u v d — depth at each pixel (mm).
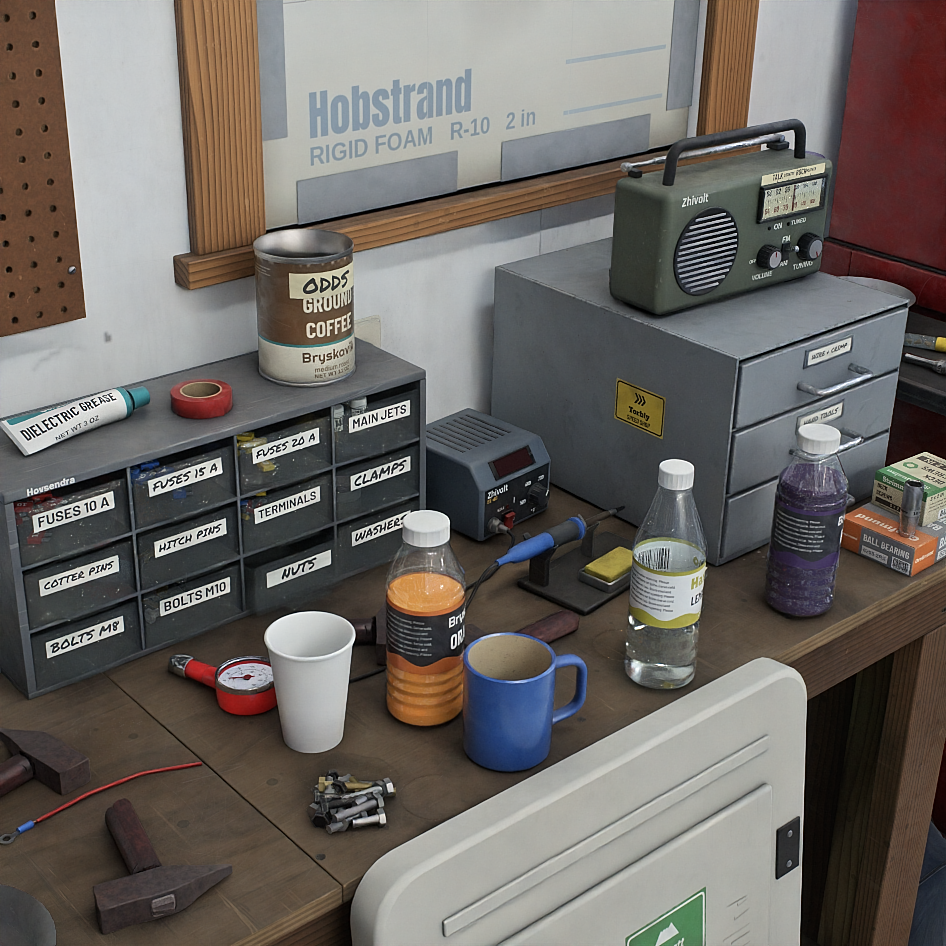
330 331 1558
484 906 1270
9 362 1511
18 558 1375
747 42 2036
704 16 1994
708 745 1428
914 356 1982
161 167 1546
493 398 1905
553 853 1318
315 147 1675
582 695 1380
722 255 1690
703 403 1630
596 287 1770
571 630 1549
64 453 1421
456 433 1768
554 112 1891
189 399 1493
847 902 2094
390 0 1673
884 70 2122
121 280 1561
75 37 1440
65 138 1441
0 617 1435
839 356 1690
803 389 1650
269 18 1581
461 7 1741
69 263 1488
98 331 1564
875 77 2136
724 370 1594
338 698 1352
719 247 1686
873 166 2178
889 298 1753
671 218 1624
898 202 2162
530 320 1810
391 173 1755
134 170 1528
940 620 1787
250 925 1172
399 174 1763
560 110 1897
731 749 1454
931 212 2126
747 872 1506
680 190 1626
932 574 1687
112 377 1593
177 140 1548
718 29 1990
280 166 1654
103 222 1525
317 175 1690
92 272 1536
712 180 1661
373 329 1796
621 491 1768
